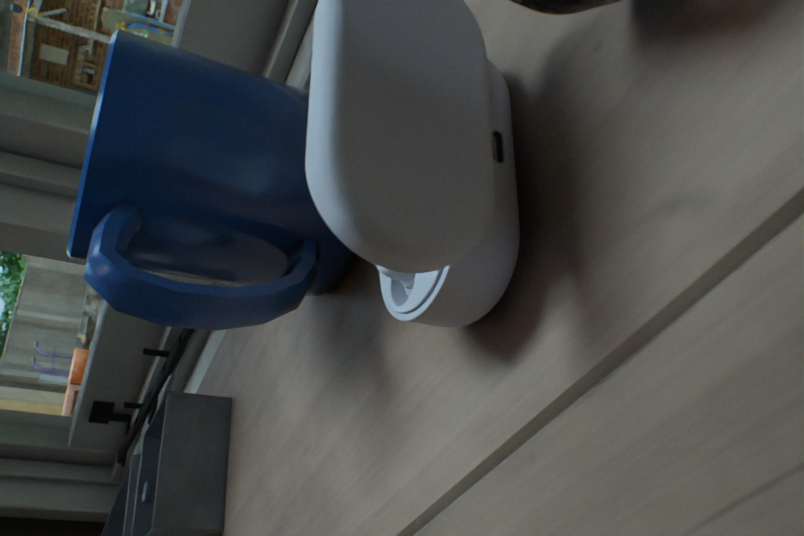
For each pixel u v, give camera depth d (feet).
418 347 0.652
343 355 0.820
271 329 1.128
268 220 0.775
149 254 0.774
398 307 0.539
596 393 0.428
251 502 1.043
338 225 0.422
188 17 1.445
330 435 0.809
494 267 0.500
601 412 0.421
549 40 0.550
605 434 0.415
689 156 0.397
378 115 0.445
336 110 0.432
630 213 0.431
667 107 0.420
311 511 0.818
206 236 0.765
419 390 0.634
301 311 1.002
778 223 0.342
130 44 0.742
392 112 0.451
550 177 0.514
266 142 0.764
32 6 33.104
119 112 0.698
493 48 0.631
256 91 0.791
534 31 0.573
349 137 0.428
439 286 0.492
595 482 0.415
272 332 1.119
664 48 0.432
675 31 0.426
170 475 1.163
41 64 39.044
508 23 0.615
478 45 0.514
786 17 0.354
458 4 0.521
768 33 0.363
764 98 0.358
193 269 0.810
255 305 0.691
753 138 0.360
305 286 0.745
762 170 0.351
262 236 0.783
